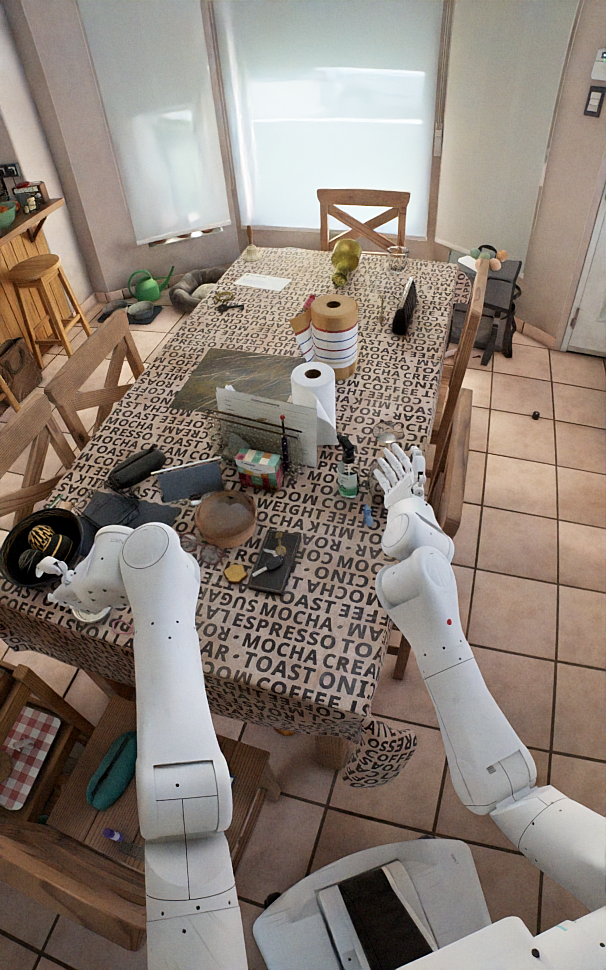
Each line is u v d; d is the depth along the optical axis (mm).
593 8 1937
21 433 1481
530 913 1307
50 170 3047
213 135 3156
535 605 1970
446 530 1151
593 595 1971
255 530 1331
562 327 2932
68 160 3023
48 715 1367
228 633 1150
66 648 1311
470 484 2398
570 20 1986
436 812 1524
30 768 1269
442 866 1122
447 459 1442
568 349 3016
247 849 1492
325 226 2689
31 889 702
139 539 695
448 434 1494
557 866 523
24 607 1219
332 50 2632
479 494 2356
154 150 3114
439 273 2159
